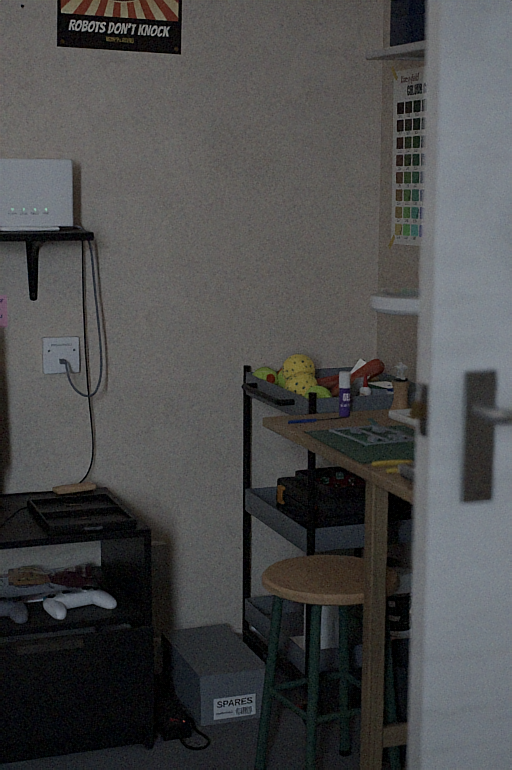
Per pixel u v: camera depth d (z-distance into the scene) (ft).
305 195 10.888
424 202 4.755
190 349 10.750
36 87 10.002
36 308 10.263
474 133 4.678
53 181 9.724
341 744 9.495
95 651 9.276
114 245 10.399
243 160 10.657
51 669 9.185
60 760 9.419
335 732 9.913
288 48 10.642
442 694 4.996
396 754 8.866
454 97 4.629
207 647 10.546
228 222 10.694
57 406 10.441
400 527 9.983
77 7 10.011
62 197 9.765
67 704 9.265
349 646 9.992
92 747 9.572
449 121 4.637
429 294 4.755
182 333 10.705
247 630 11.128
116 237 10.394
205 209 10.610
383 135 10.991
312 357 11.135
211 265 10.701
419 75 10.340
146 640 9.397
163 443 10.795
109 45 10.139
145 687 9.450
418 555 4.943
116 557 10.138
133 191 10.384
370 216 11.118
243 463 10.921
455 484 4.873
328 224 10.998
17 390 10.311
